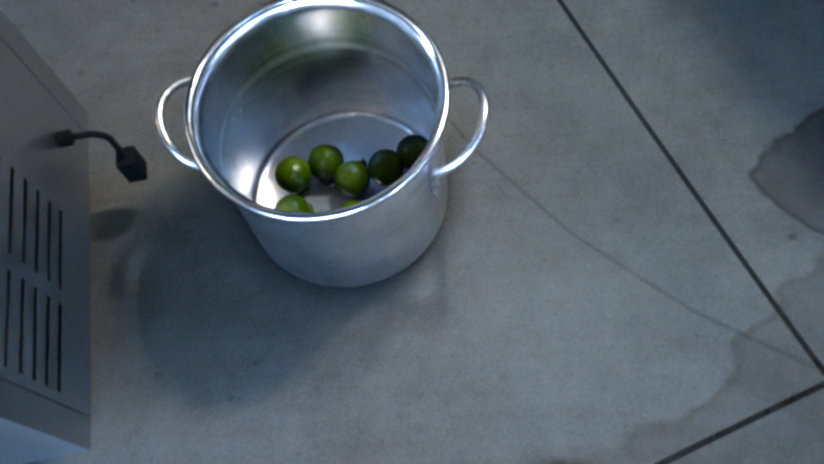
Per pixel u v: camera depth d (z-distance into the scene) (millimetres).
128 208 1327
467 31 1404
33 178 1050
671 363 1153
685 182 1259
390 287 1234
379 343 1201
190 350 1223
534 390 1155
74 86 1430
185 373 1210
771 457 1095
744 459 1097
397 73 1202
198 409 1187
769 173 1252
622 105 1321
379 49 1172
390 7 1085
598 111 1320
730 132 1285
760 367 1141
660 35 1366
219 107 1129
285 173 1250
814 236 1208
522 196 1274
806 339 1151
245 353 1214
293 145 1341
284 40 1159
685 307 1183
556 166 1289
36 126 1088
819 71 1313
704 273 1200
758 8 1369
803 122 1281
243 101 1190
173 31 1459
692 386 1139
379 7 1093
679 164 1271
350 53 1205
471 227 1261
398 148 1269
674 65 1341
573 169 1284
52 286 1044
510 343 1184
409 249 1186
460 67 1377
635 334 1173
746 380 1136
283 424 1168
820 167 1249
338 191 1300
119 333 1244
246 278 1261
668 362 1154
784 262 1196
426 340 1197
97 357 1232
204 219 1307
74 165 1184
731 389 1133
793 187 1240
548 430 1132
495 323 1198
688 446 1109
